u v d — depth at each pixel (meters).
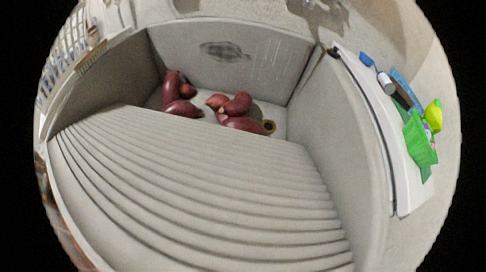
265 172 0.203
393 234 0.194
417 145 0.076
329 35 0.302
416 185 0.068
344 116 0.183
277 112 0.556
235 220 0.122
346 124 0.175
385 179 0.097
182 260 0.070
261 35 0.335
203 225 0.106
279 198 0.157
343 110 0.187
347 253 0.081
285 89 0.497
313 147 0.274
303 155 0.284
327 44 0.332
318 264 0.077
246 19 0.328
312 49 0.333
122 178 0.116
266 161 0.234
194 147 0.218
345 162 0.161
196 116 0.468
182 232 0.091
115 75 0.271
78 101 0.140
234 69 0.464
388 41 0.191
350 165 0.148
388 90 0.173
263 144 0.284
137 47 0.317
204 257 0.076
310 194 0.173
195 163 0.185
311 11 0.253
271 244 0.103
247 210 0.137
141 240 0.068
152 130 0.231
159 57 0.434
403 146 0.100
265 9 0.287
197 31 0.340
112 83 0.269
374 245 0.058
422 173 0.080
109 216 0.067
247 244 0.097
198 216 0.112
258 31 0.325
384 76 0.176
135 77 0.377
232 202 0.139
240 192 0.155
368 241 0.068
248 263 0.079
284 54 0.375
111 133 0.179
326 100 0.250
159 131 0.232
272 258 0.088
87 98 0.176
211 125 0.313
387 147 0.123
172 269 0.057
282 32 0.313
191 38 0.364
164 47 0.392
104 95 0.249
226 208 0.134
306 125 0.336
